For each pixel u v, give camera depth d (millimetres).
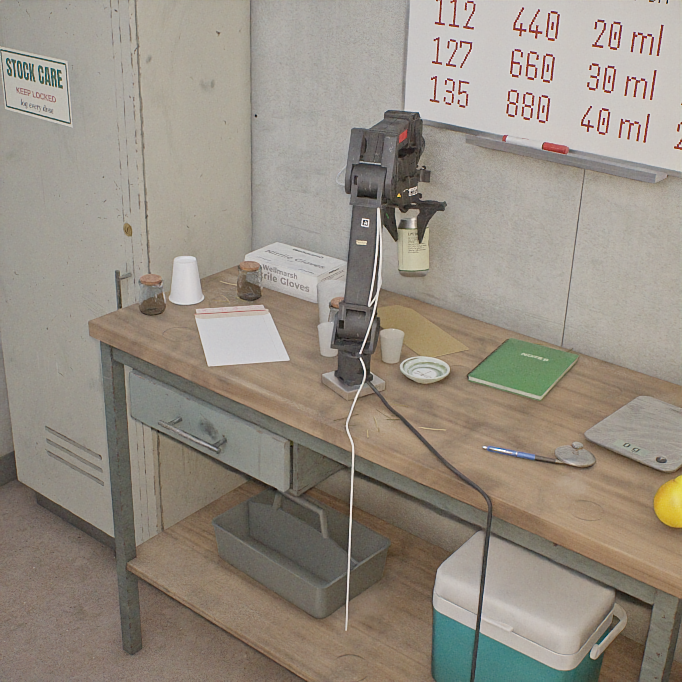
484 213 2208
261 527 2545
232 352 2108
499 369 2048
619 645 2272
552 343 2201
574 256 2103
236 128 2516
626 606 2293
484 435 1838
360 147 1878
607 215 2029
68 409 2809
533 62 2009
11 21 2436
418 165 2277
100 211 2447
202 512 2681
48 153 2506
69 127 2422
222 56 2412
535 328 2217
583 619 1938
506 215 2175
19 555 2954
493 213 2193
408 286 2401
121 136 2314
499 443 1815
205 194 2499
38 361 2830
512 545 2137
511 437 1834
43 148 2512
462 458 1766
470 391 1987
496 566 2073
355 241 1906
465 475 1719
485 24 2049
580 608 1964
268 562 2367
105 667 2563
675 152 1887
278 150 2526
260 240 2663
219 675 2549
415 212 2322
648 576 1524
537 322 2209
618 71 1907
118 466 2371
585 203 2051
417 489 1800
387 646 2249
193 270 2307
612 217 2024
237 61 2454
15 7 2410
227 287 2421
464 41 2090
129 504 2435
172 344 2138
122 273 2468
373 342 1930
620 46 1890
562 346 2188
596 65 1931
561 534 1602
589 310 2120
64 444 2879
